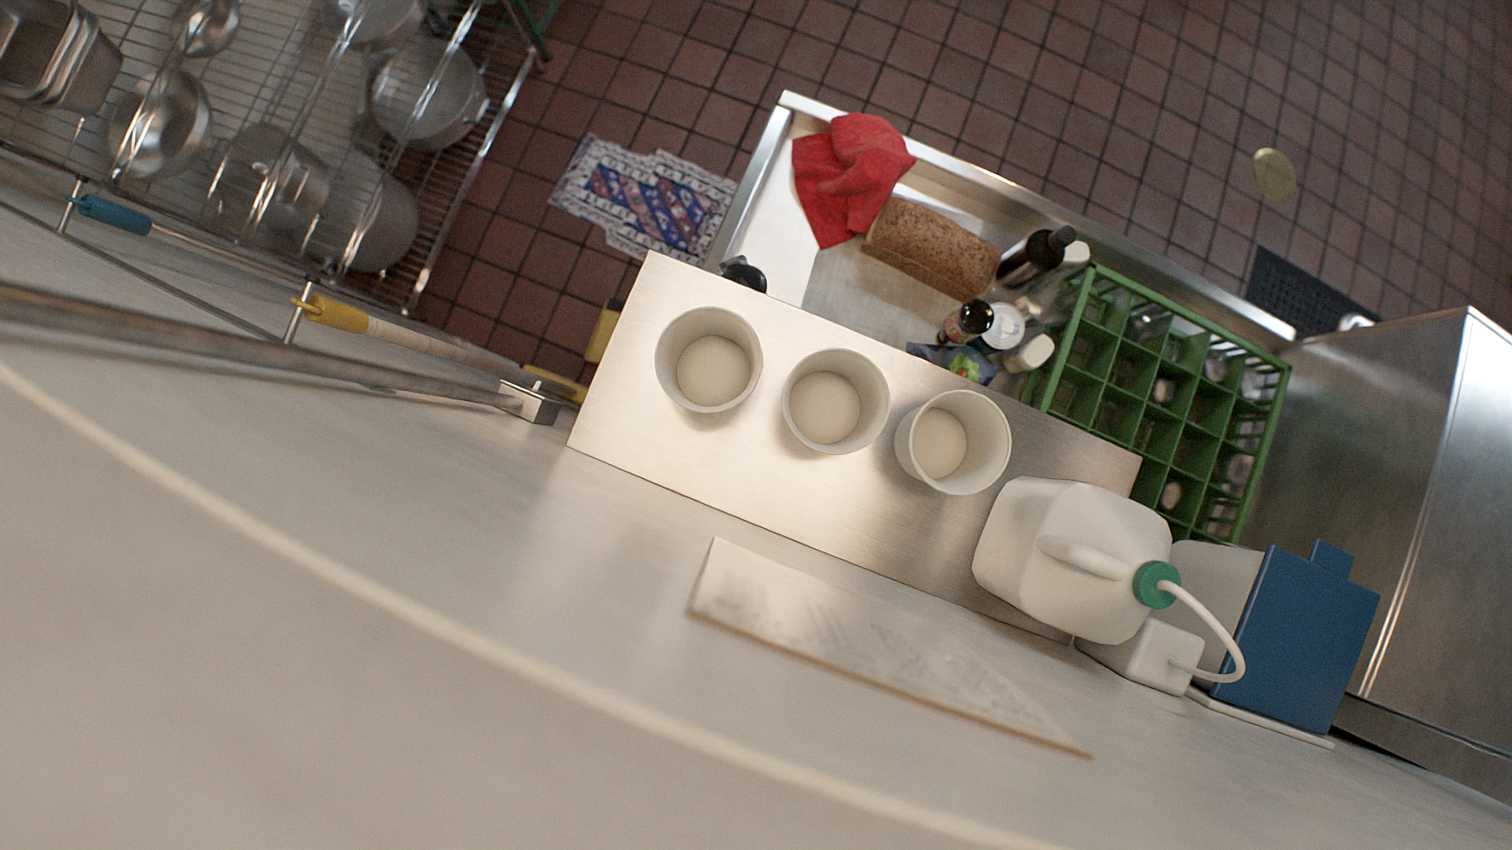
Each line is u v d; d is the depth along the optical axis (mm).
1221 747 504
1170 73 2357
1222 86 2356
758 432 889
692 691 239
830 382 887
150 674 115
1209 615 541
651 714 206
